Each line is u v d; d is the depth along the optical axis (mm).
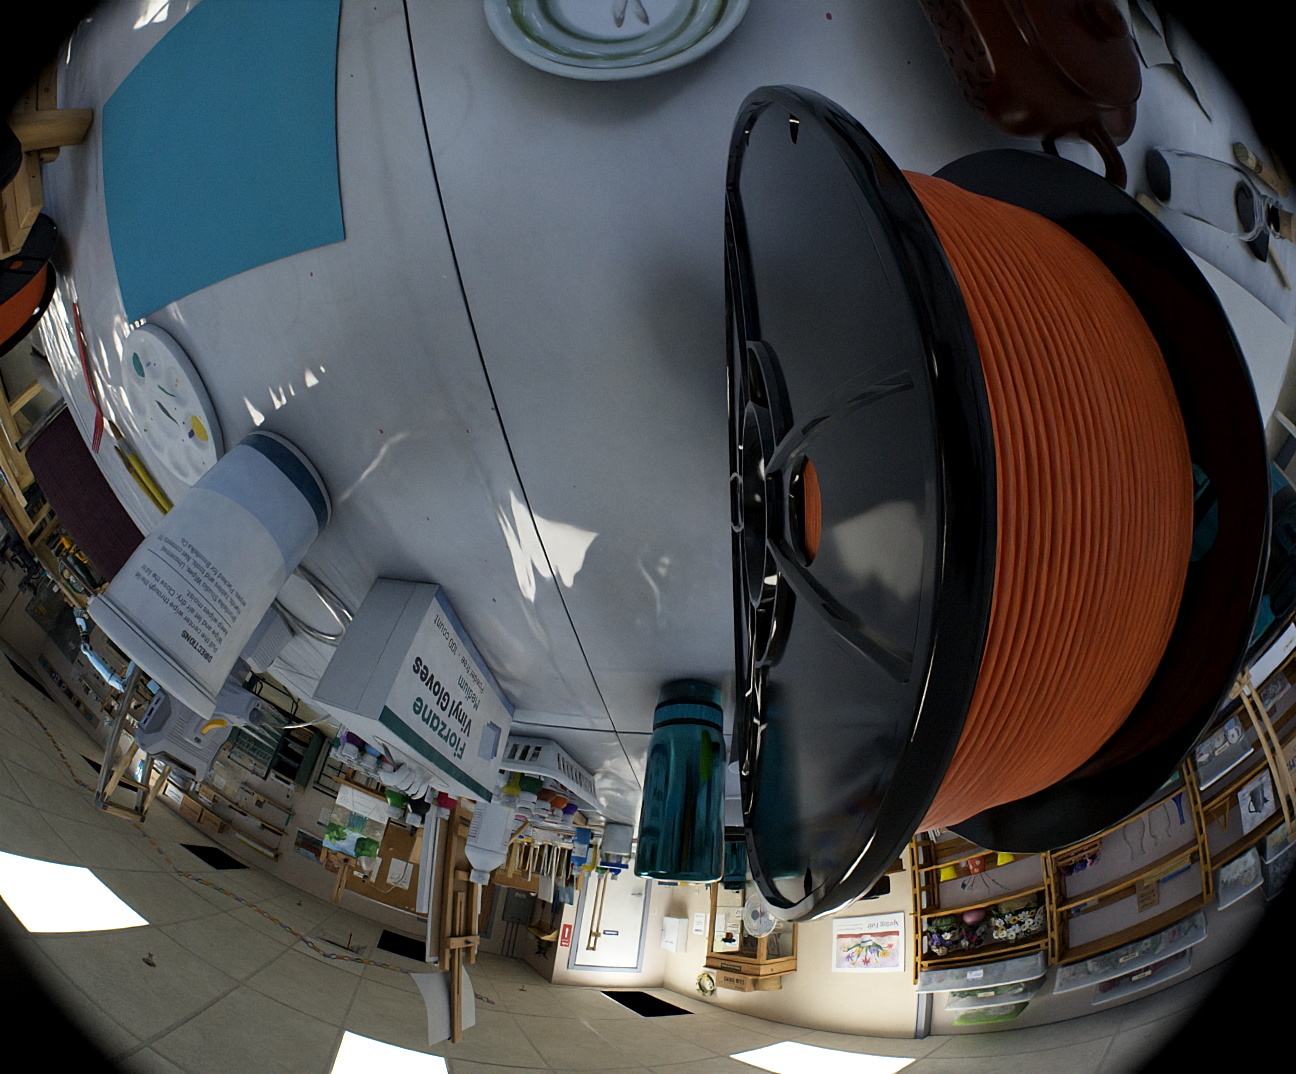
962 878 1636
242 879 2221
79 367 188
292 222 142
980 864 1475
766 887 67
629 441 224
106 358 187
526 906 4316
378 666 272
